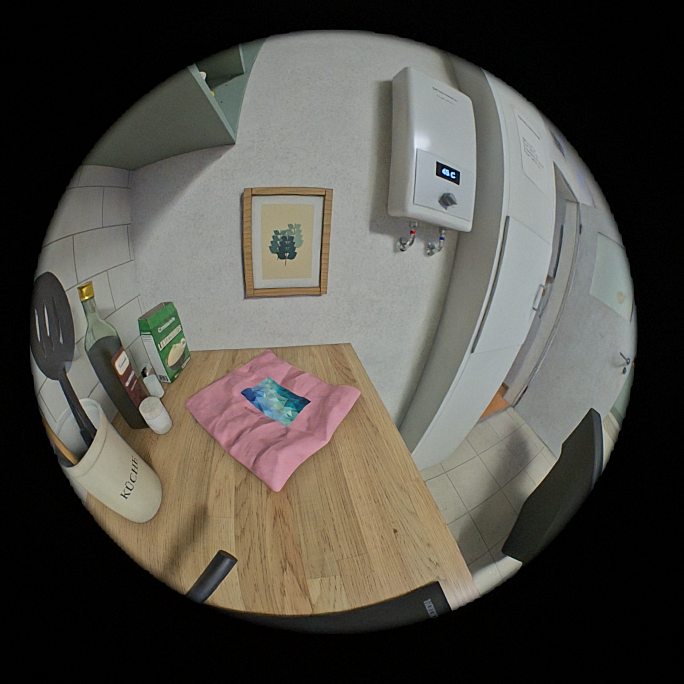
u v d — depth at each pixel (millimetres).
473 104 244
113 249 264
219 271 444
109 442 114
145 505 127
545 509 348
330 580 119
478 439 1191
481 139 304
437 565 120
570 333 865
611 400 381
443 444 883
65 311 69
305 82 239
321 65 206
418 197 361
